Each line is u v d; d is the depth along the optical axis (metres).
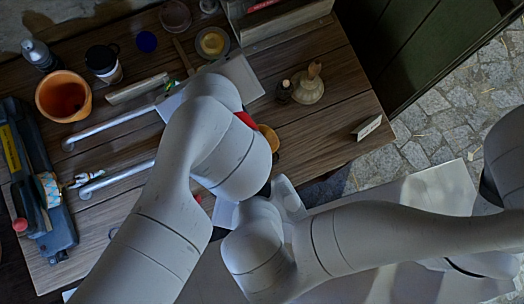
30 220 0.872
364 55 1.281
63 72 0.947
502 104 1.915
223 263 1.008
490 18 0.740
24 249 0.968
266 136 0.971
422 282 1.016
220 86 0.517
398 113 1.327
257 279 0.501
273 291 0.504
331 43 1.080
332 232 0.451
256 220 0.531
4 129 0.926
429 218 0.410
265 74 1.060
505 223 0.361
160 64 1.056
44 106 0.944
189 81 0.596
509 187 0.370
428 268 1.009
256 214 0.611
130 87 0.982
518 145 0.361
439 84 1.922
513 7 0.683
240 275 0.507
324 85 1.060
